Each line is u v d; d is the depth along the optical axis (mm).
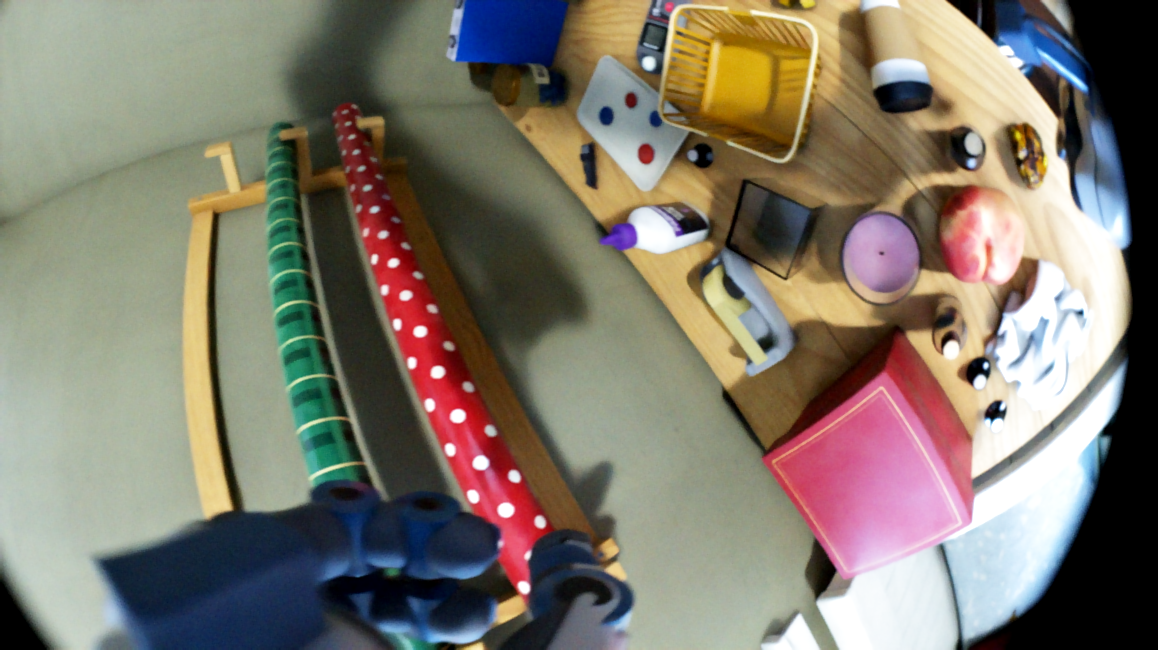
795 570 316
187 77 420
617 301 545
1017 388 110
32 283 216
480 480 254
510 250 552
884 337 269
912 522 150
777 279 385
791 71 298
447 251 518
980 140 106
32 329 188
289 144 436
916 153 208
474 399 295
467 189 617
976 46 103
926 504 142
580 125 617
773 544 342
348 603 74
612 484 367
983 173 144
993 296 151
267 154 421
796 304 367
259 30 451
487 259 529
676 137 459
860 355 300
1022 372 104
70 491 131
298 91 588
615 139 554
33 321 194
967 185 150
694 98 421
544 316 492
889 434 186
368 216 392
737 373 457
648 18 410
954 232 156
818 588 295
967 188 145
